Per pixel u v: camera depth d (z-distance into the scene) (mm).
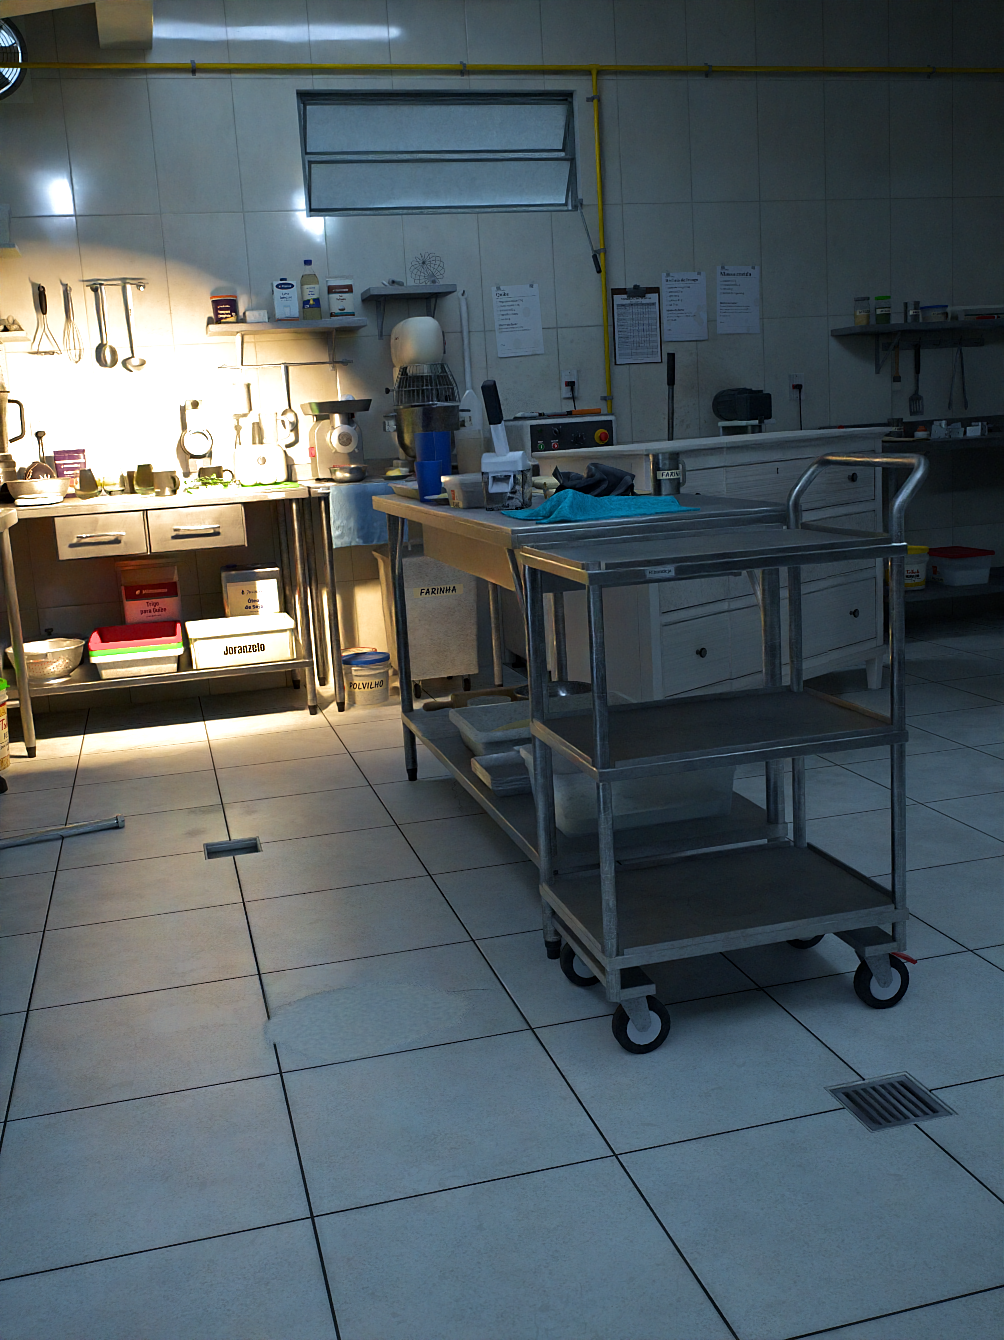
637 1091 2166
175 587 5454
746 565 2149
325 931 2942
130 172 5317
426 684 5673
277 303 5400
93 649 4929
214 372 5525
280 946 2872
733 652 4343
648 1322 1614
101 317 5378
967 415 6458
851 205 6128
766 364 6147
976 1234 1743
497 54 5610
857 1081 2157
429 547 3737
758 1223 1796
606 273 5884
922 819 3462
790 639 2618
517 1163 1977
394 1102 2178
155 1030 2499
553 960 2709
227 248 5459
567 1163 1969
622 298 5917
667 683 4143
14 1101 2259
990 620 6392
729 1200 1852
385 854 3448
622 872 2610
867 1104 2161
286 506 5690
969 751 4088
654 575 2111
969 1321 1580
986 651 5638
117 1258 1805
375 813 3820
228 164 5407
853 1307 1618
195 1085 2277
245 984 2684
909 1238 1743
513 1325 1623
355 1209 1886
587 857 2687
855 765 4011
